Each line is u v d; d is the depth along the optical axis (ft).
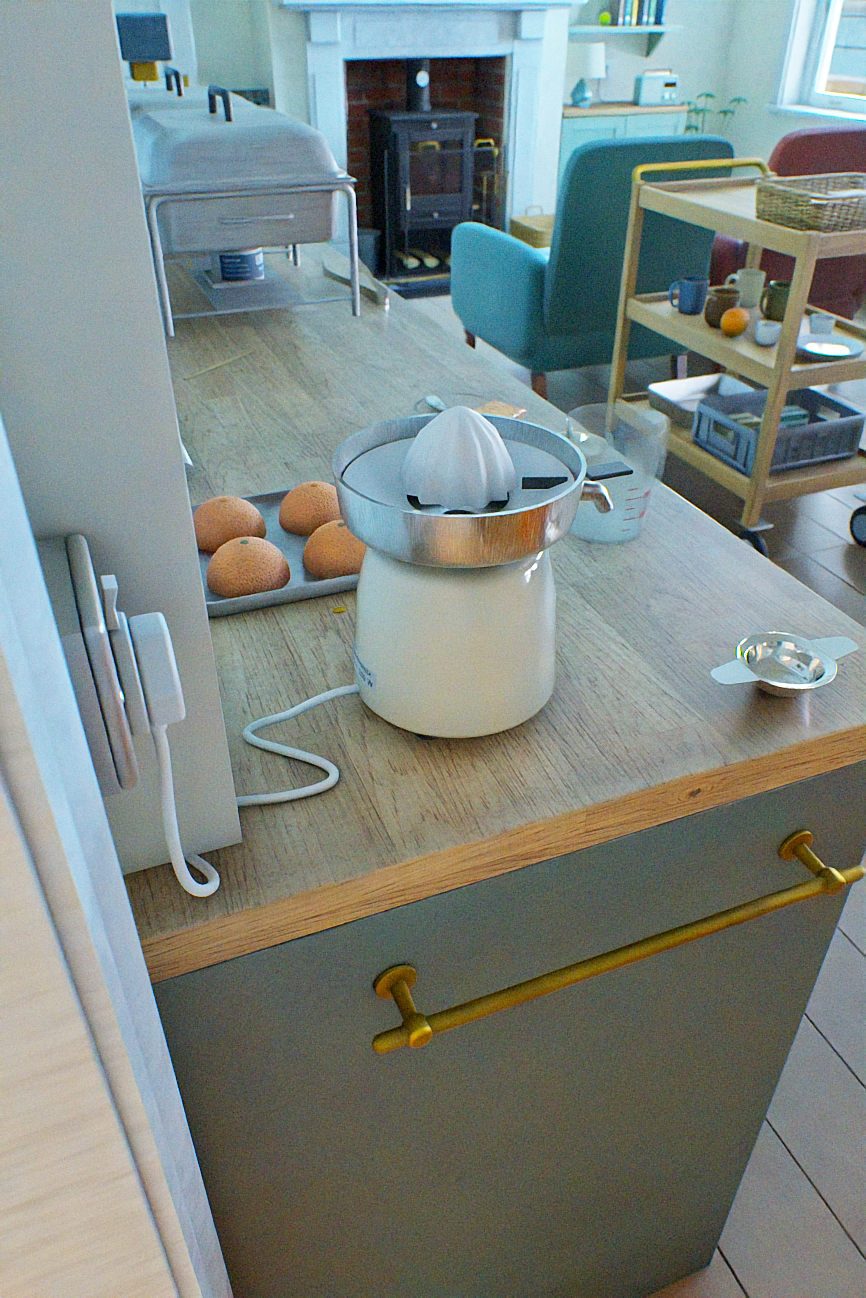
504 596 2.001
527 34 15.999
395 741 2.197
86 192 1.218
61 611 1.241
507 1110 2.609
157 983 1.817
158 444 1.428
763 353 8.266
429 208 16.789
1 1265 1.269
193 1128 2.106
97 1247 1.332
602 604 2.687
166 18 8.319
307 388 4.119
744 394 9.144
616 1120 2.905
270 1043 2.047
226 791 1.839
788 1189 4.261
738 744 2.192
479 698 2.089
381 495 2.068
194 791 1.809
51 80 1.143
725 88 19.396
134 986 1.282
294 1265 2.623
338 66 15.356
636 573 2.829
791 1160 4.366
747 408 9.250
